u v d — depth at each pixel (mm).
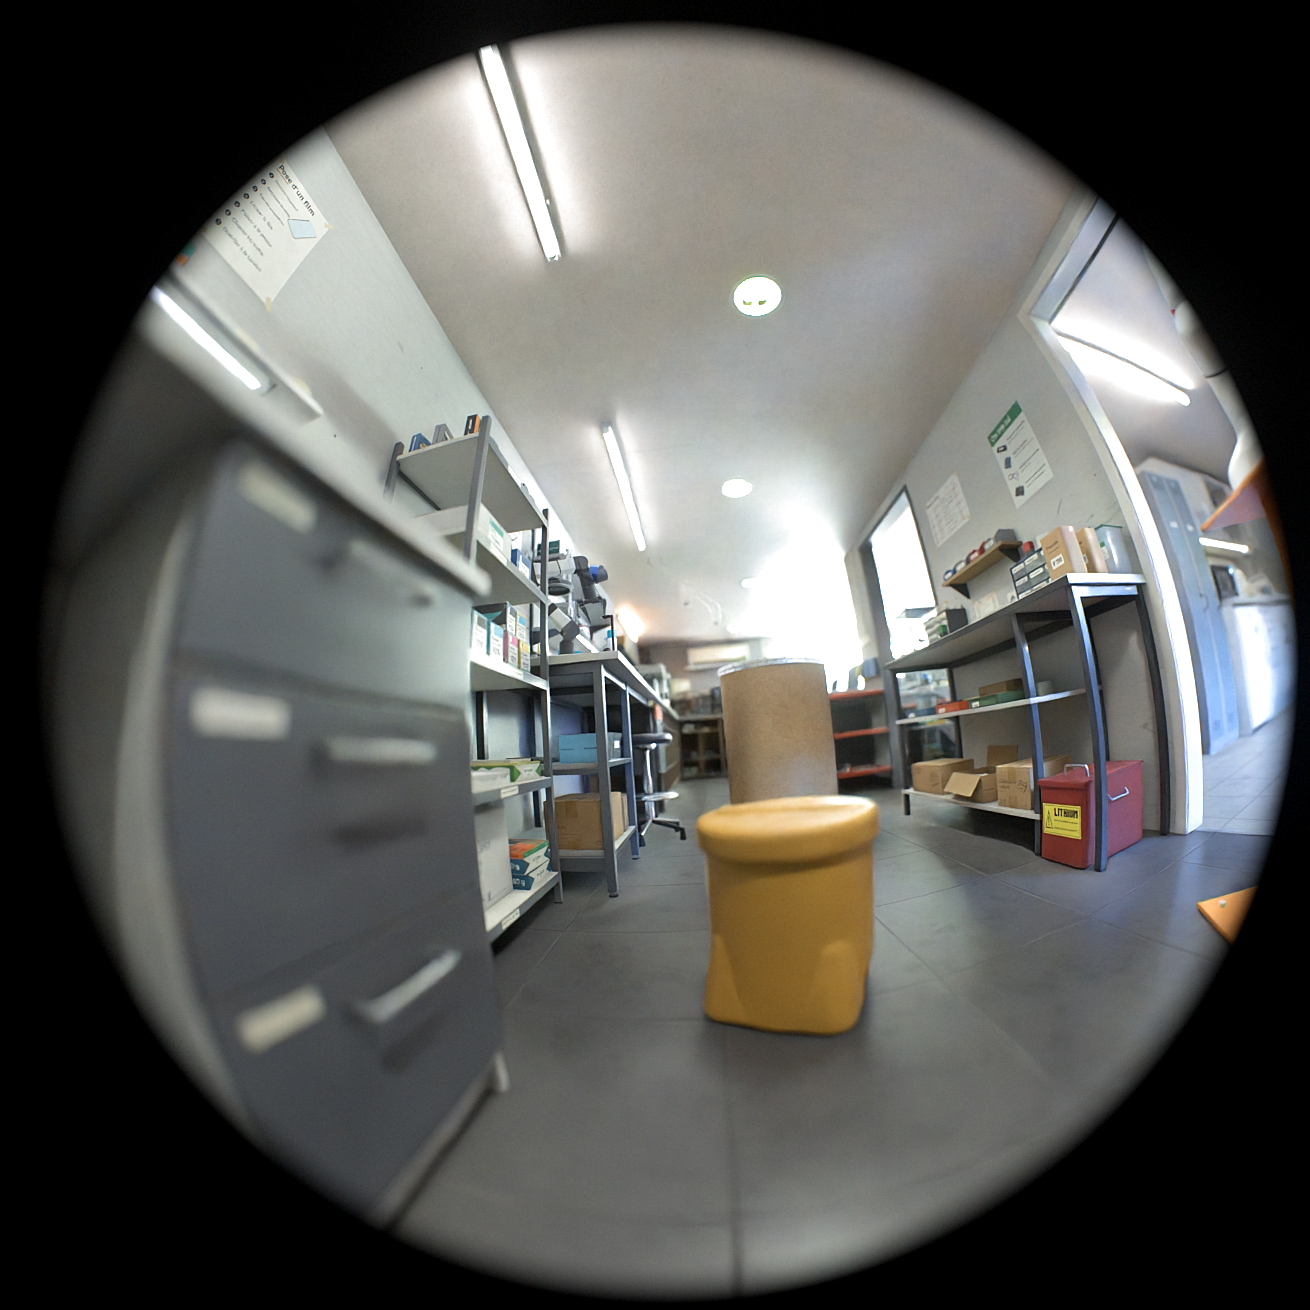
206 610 180
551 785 1447
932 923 861
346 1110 170
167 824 132
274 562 242
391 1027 269
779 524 3347
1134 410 1427
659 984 803
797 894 613
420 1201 185
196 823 154
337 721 308
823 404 1980
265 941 179
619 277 1231
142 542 176
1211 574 1310
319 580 294
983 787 1445
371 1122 185
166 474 187
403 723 406
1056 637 1385
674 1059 534
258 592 227
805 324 1467
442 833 448
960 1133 243
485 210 856
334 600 313
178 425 154
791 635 7116
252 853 193
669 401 1961
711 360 1696
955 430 1864
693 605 5285
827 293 1291
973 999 511
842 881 620
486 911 975
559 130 623
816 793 1844
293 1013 175
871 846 687
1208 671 1223
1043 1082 254
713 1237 184
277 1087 126
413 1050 282
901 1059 428
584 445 2251
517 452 2224
